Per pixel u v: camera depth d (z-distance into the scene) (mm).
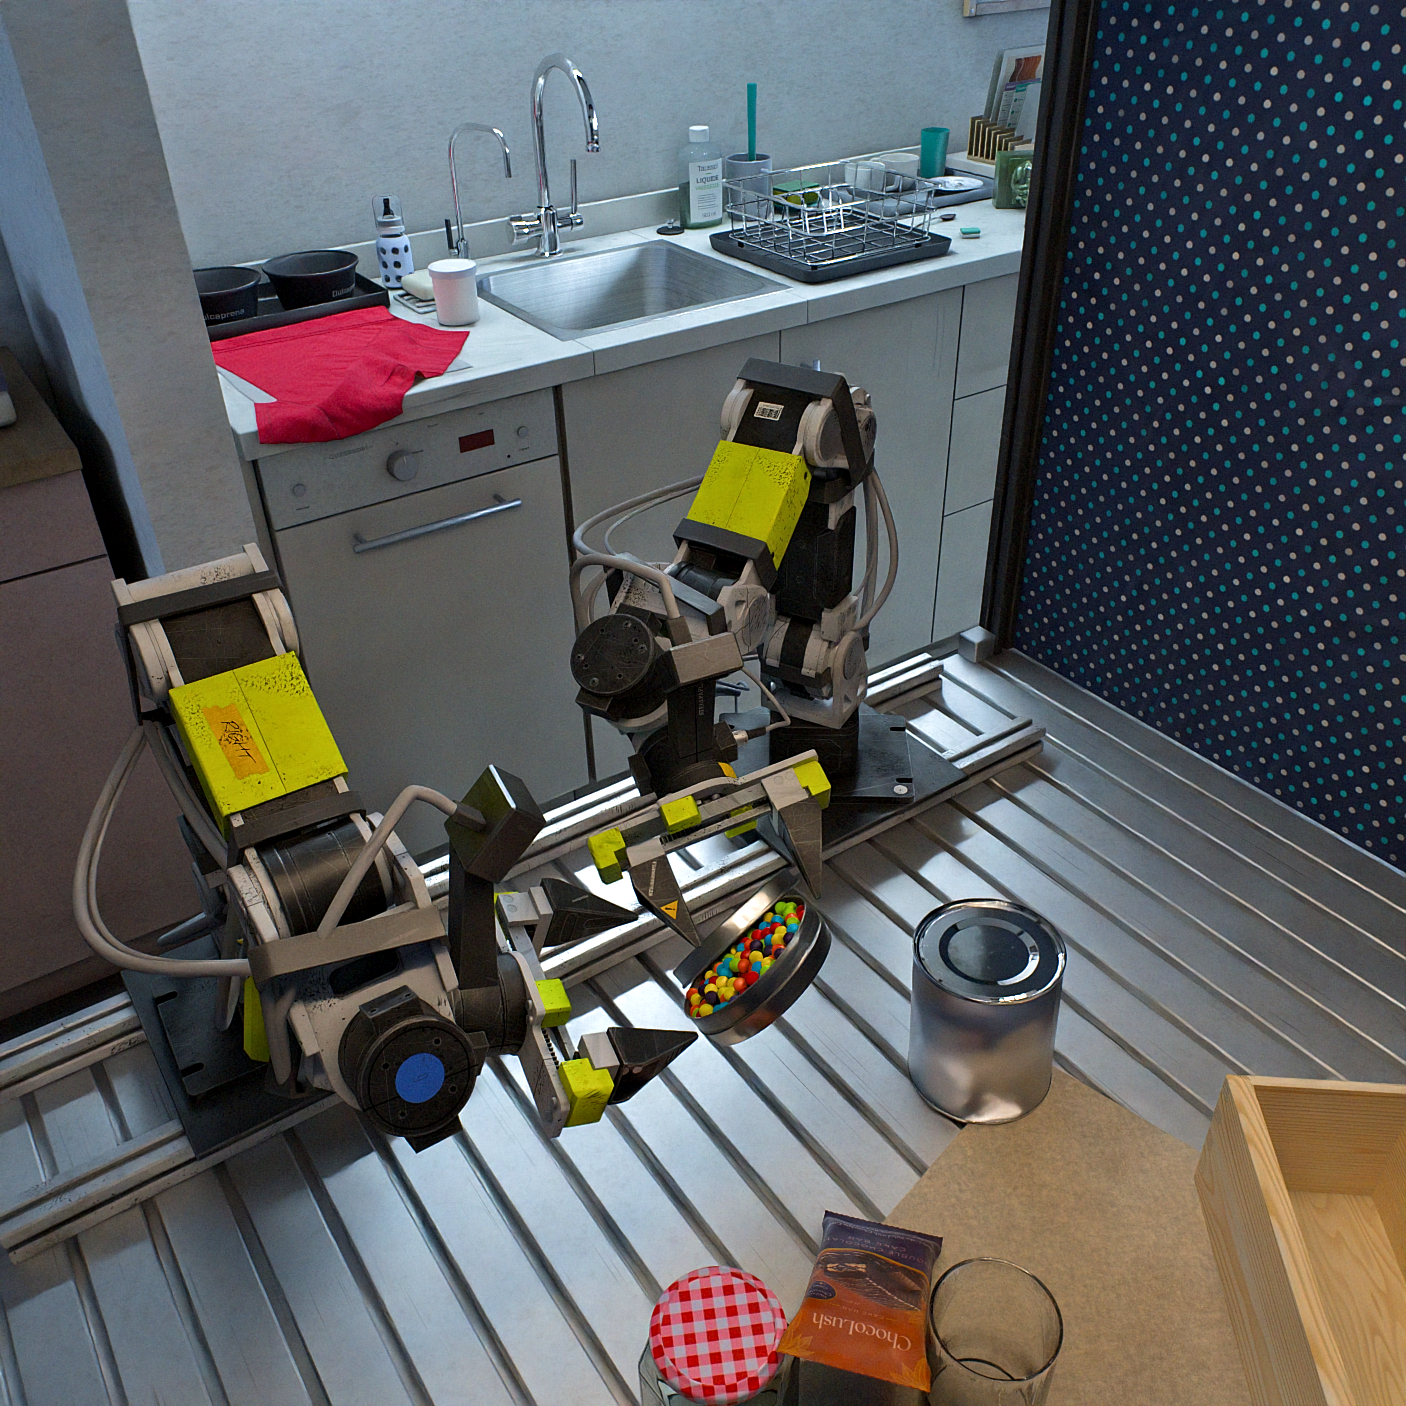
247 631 683
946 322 2269
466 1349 765
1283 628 1113
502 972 689
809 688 1086
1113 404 1185
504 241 2306
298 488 1722
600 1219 849
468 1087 602
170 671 660
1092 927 1048
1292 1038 947
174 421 1516
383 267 2128
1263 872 1102
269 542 1759
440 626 1958
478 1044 663
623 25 2263
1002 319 2346
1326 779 1128
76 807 1842
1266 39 953
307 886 624
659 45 2318
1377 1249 791
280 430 1648
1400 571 1005
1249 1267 735
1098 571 1270
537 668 2103
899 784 1139
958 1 2643
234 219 2047
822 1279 703
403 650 1940
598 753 2271
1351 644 1063
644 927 1022
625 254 2320
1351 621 1056
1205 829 1147
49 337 1795
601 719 2237
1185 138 1034
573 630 2110
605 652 804
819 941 741
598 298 2325
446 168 2202
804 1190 850
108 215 1377
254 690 666
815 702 1134
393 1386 748
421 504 1843
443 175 2205
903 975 1008
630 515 992
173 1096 882
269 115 2006
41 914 1888
